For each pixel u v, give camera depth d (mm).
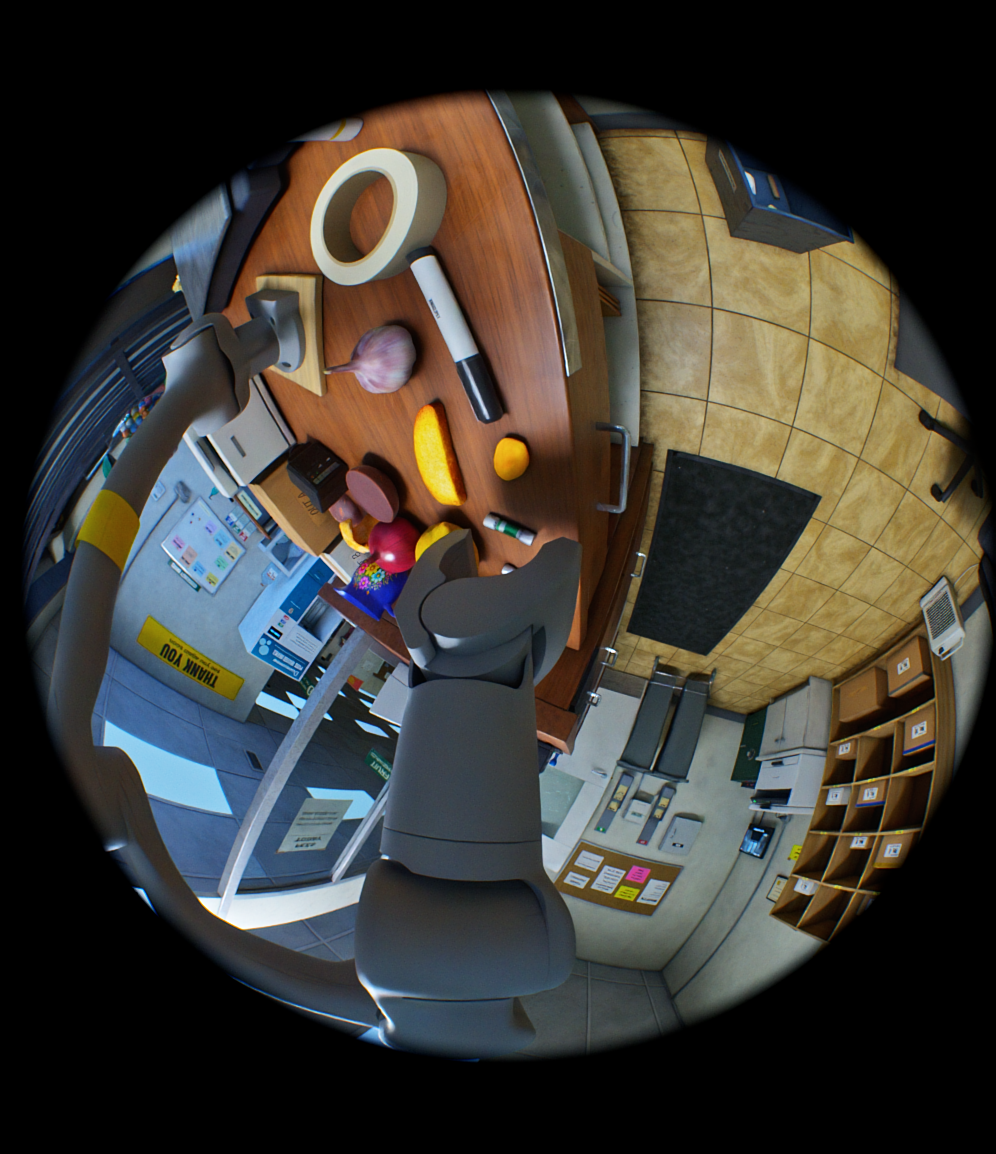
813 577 731
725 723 1985
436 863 51
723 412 590
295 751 420
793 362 323
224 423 146
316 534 465
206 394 104
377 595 460
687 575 1184
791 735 1015
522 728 102
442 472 240
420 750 85
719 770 1719
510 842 64
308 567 2334
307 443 311
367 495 304
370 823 673
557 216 172
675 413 690
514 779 82
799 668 1116
